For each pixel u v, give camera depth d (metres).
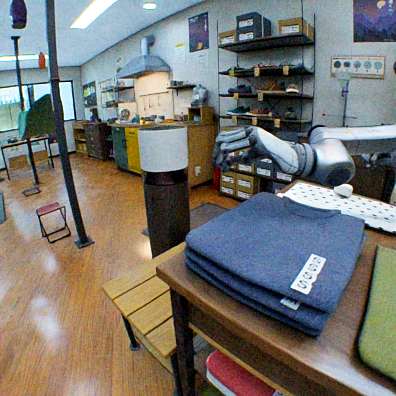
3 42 2.631
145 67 2.864
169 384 0.801
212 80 2.703
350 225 0.373
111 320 1.128
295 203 0.490
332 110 1.831
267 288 0.261
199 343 0.879
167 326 0.634
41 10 2.020
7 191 3.248
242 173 2.433
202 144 2.770
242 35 1.864
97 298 1.278
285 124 2.213
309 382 0.241
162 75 3.297
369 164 0.623
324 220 0.407
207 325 0.383
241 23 1.822
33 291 1.286
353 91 1.635
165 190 1.084
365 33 1.377
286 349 0.225
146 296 0.753
